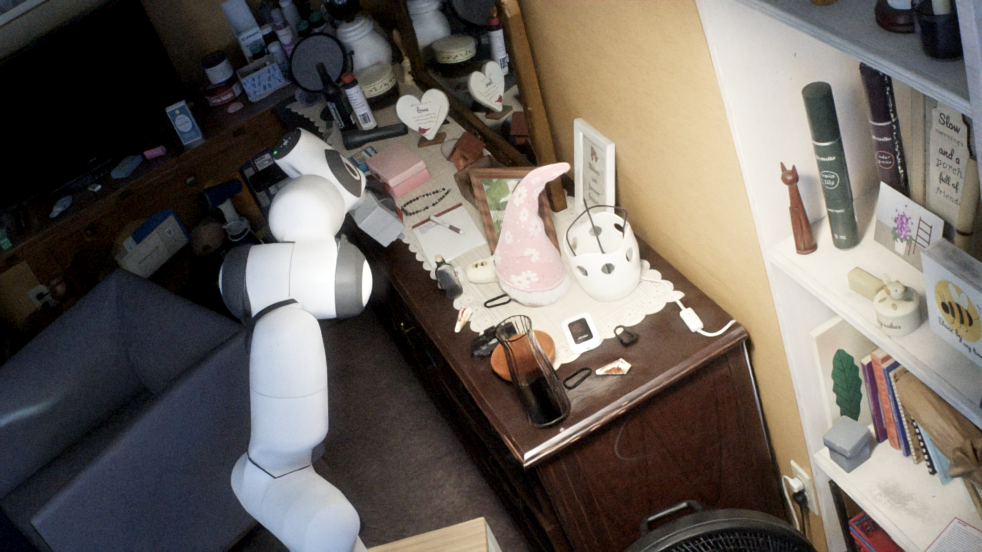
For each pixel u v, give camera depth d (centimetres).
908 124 176.6
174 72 355.7
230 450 275.5
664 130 203.3
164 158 352.9
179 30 379.1
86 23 337.3
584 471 212.9
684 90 185.6
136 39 346.1
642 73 198.7
